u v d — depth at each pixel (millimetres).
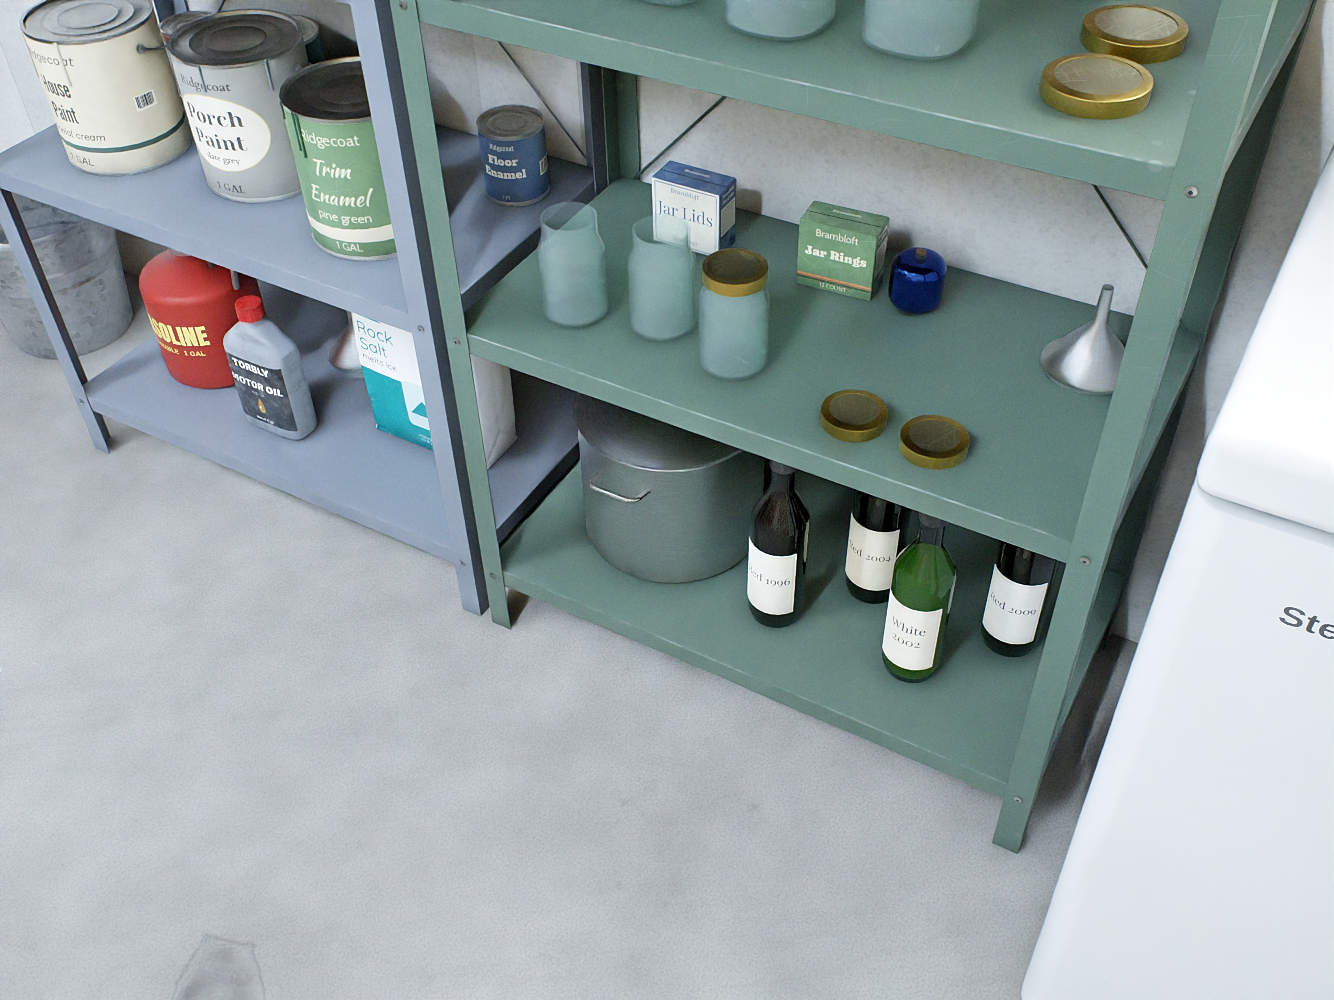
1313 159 1345
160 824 1676
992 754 1582
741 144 1681
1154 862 1169
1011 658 1688
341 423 2056
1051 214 1525
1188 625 985
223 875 1621
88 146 1798
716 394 1453
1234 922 1164
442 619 1916
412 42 1309
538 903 1584
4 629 1921
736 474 1696
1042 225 1539
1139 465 1355
